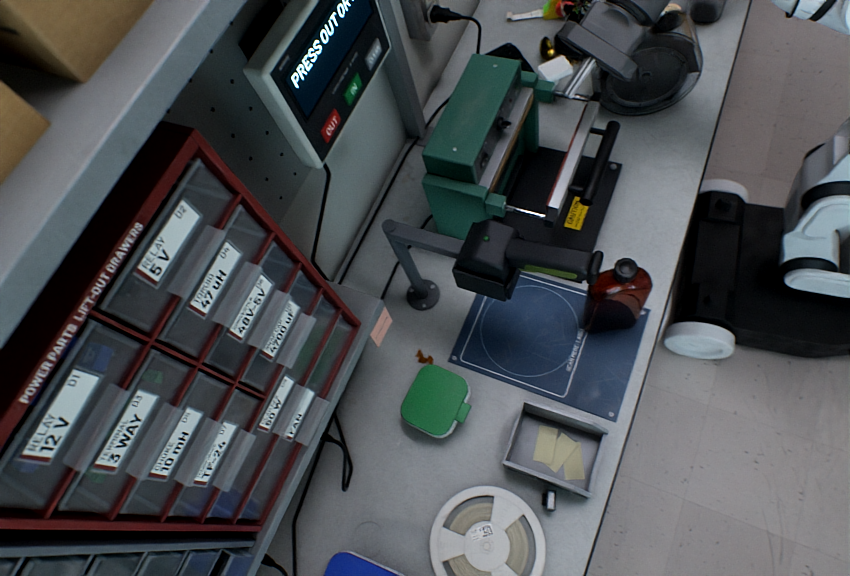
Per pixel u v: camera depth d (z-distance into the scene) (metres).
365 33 0.697
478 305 0.985
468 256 0.699
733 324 1.575
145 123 0.306
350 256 1.088
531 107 0.967
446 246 0.756
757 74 2.120
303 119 0.635
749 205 1.724
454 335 0.973
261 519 0.676
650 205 0.998
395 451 0.910
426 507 0.863
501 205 0.838
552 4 1.206
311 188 0.928
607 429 0.807
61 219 0.278
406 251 0.850
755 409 1.630
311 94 0.634
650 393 1.714
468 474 0.870
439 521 0.839
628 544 1.555
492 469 0.866
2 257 0.266
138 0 0.322
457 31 1.278
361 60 0.708
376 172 1.124
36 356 0.340
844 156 1.099
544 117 1.131
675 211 0.983
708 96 1.069
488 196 0.849
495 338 0.953
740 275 1.638
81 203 0.286
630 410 0.859
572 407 0.879
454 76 1.231
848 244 1.499
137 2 0.322
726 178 1.964
